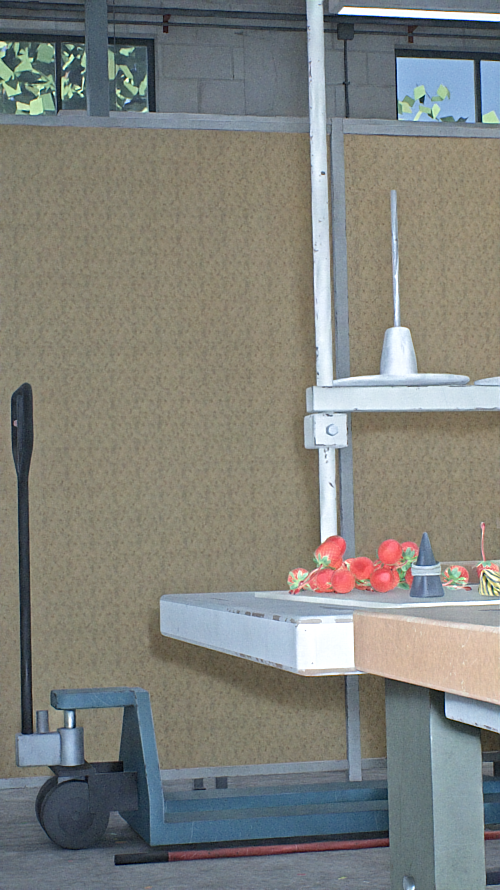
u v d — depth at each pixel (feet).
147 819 14.659
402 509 17.550
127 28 31.997
